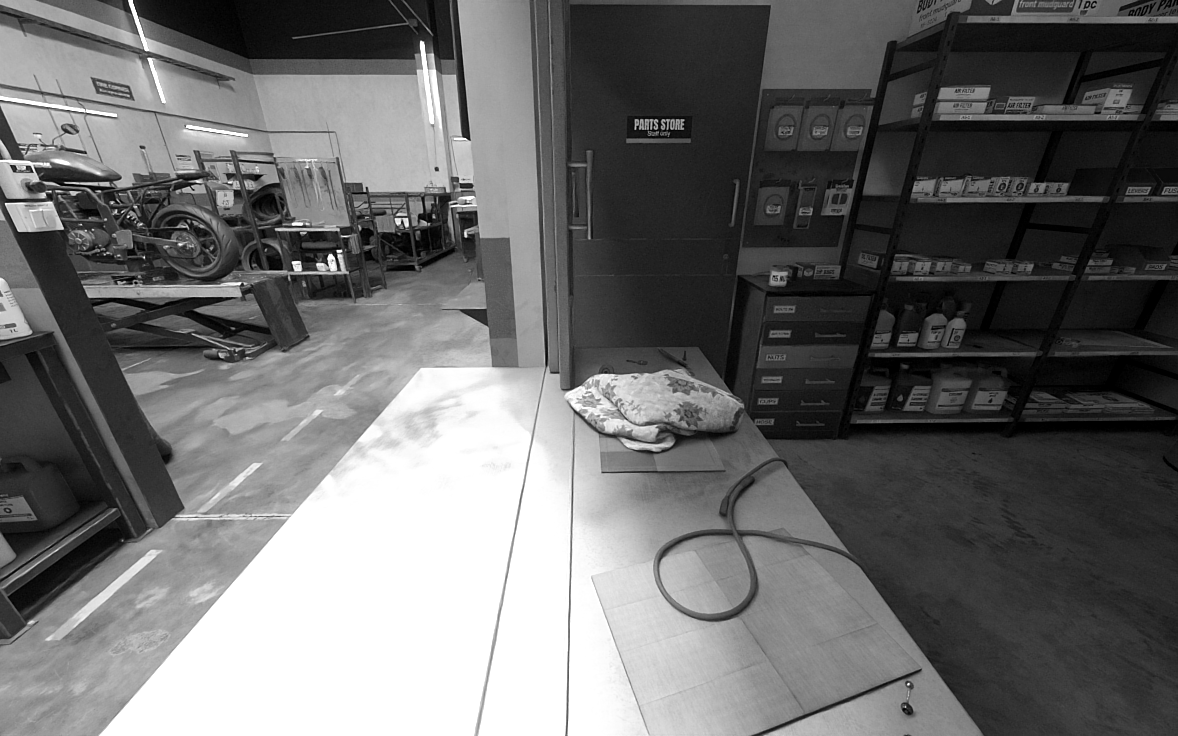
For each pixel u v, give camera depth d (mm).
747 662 364
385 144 9237
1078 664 1302
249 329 4080
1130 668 1291
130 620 1441
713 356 2432
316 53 8596
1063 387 2788
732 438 694
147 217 3612
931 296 2553
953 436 2488
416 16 7776
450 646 381
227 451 2362
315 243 5421
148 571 1625
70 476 1724
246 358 3604
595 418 708
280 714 332
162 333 3637
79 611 1471
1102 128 2103
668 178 2071
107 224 3362
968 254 2461
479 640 386
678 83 1921
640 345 2400
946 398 2418
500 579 446
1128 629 1405
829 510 1923
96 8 5892
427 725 325
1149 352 2279
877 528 1821
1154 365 2588
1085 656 1324
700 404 686
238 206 8313
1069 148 2256
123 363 3546
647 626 394
